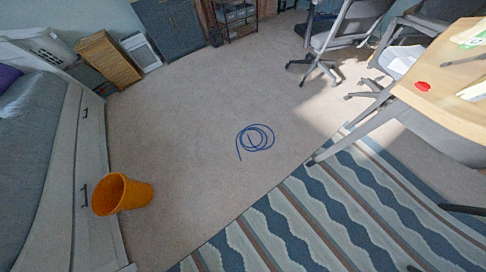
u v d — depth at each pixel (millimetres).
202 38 1687
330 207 744
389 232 638
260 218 751
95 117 1121
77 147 781
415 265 553
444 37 310
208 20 1728
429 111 206
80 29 1100
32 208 473
